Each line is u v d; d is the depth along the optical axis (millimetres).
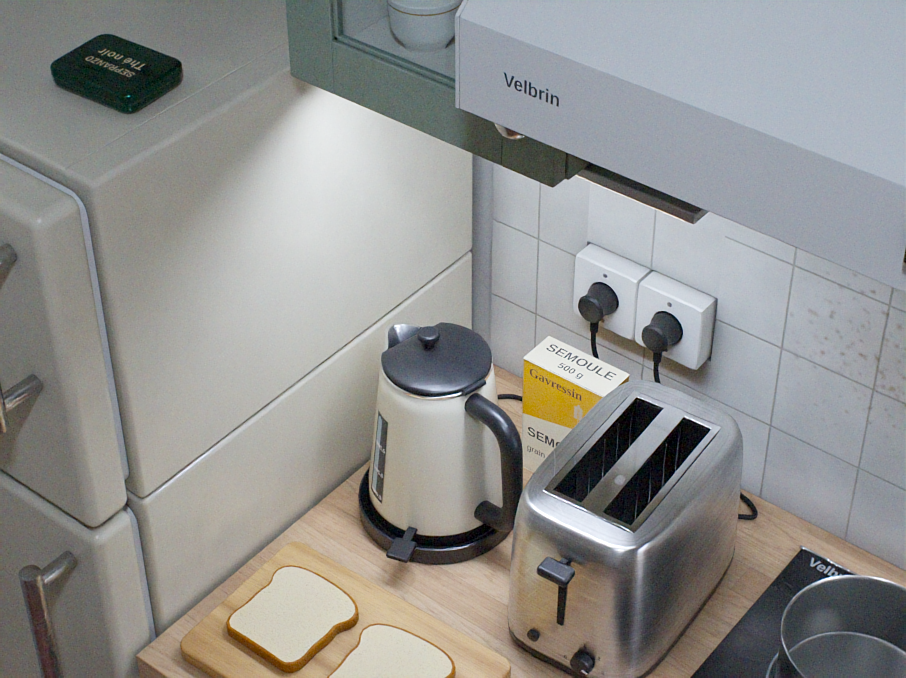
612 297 1893
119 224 1507
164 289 1590
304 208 1717
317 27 1540
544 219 1949
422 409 1772
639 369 1970
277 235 1698
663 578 1667
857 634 1775
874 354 1737
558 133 1213
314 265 1769
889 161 1056
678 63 1137
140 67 1571
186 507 1752
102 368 1564
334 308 1829
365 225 1816
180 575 1790
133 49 1598
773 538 1897
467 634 1790
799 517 1921
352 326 1871
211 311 1660
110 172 1477
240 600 1805
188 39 1658
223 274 1653
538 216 1953
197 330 1654
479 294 2103
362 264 1840
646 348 1946
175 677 1747
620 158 1187
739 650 1765
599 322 1935
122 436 1643
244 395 1758
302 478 1908
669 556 1660
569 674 1748
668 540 1648
